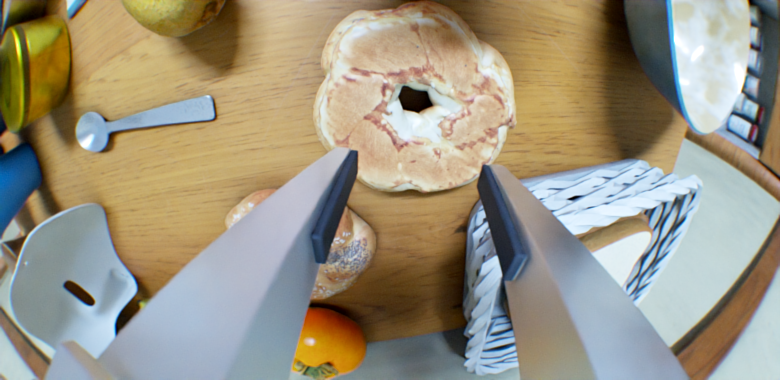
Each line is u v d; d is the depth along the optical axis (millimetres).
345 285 167
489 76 103
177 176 133
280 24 104
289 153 138
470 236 172
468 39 96
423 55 97
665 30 67
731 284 188
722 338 131
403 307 224
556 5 112
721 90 95
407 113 120
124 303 150
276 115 127
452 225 180
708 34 93
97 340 115
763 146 123
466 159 123
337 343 172
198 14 70
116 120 100
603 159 171
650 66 95
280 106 125
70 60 70
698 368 124
